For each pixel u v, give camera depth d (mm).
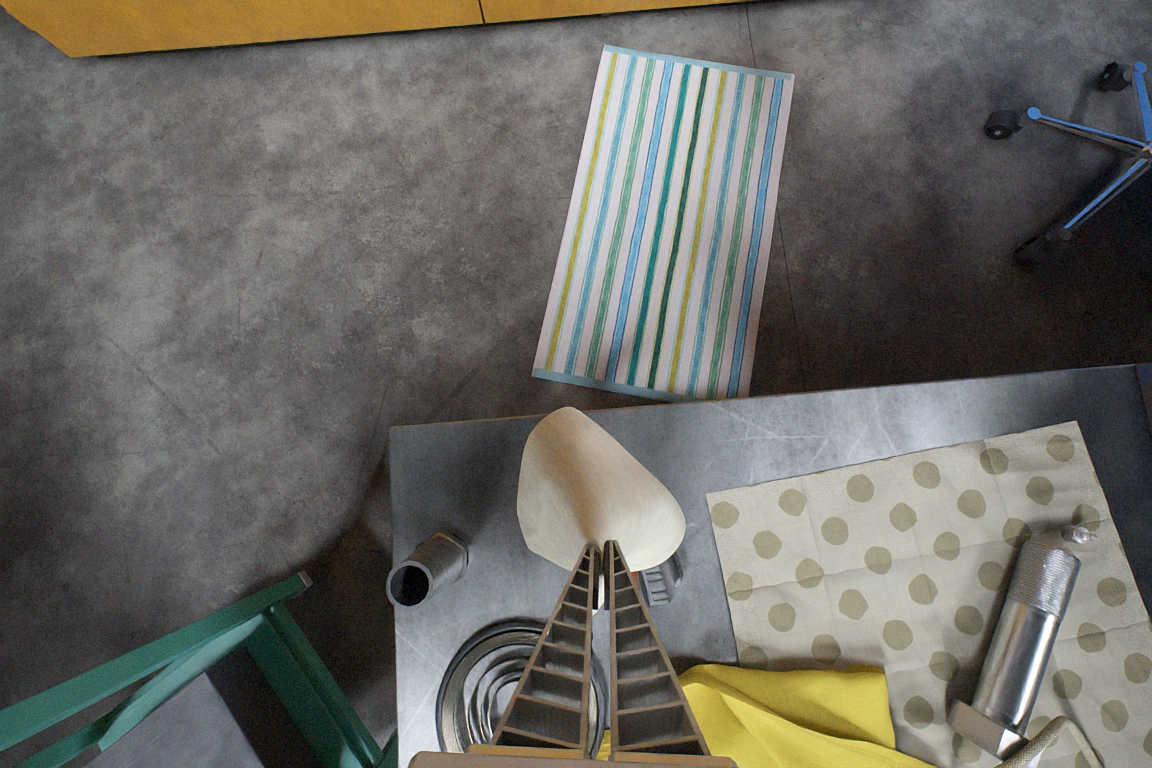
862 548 324
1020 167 1259
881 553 324
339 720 912
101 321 1247
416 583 284
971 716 287
